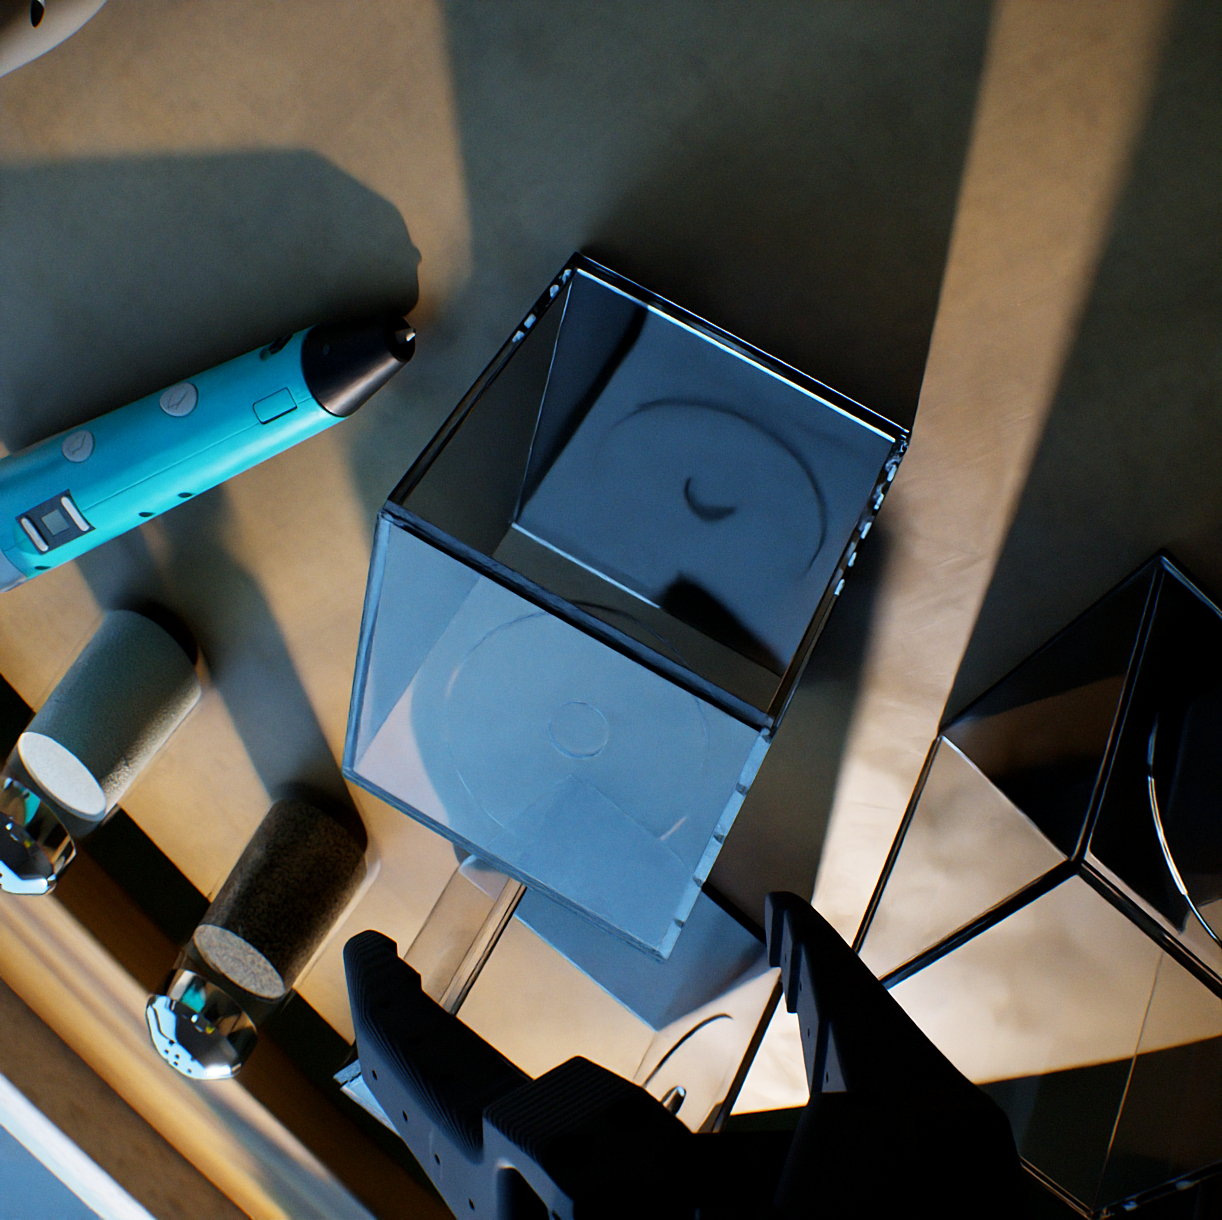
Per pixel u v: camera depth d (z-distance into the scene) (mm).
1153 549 312
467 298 351
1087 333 289
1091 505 312
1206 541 305
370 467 399
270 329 384
